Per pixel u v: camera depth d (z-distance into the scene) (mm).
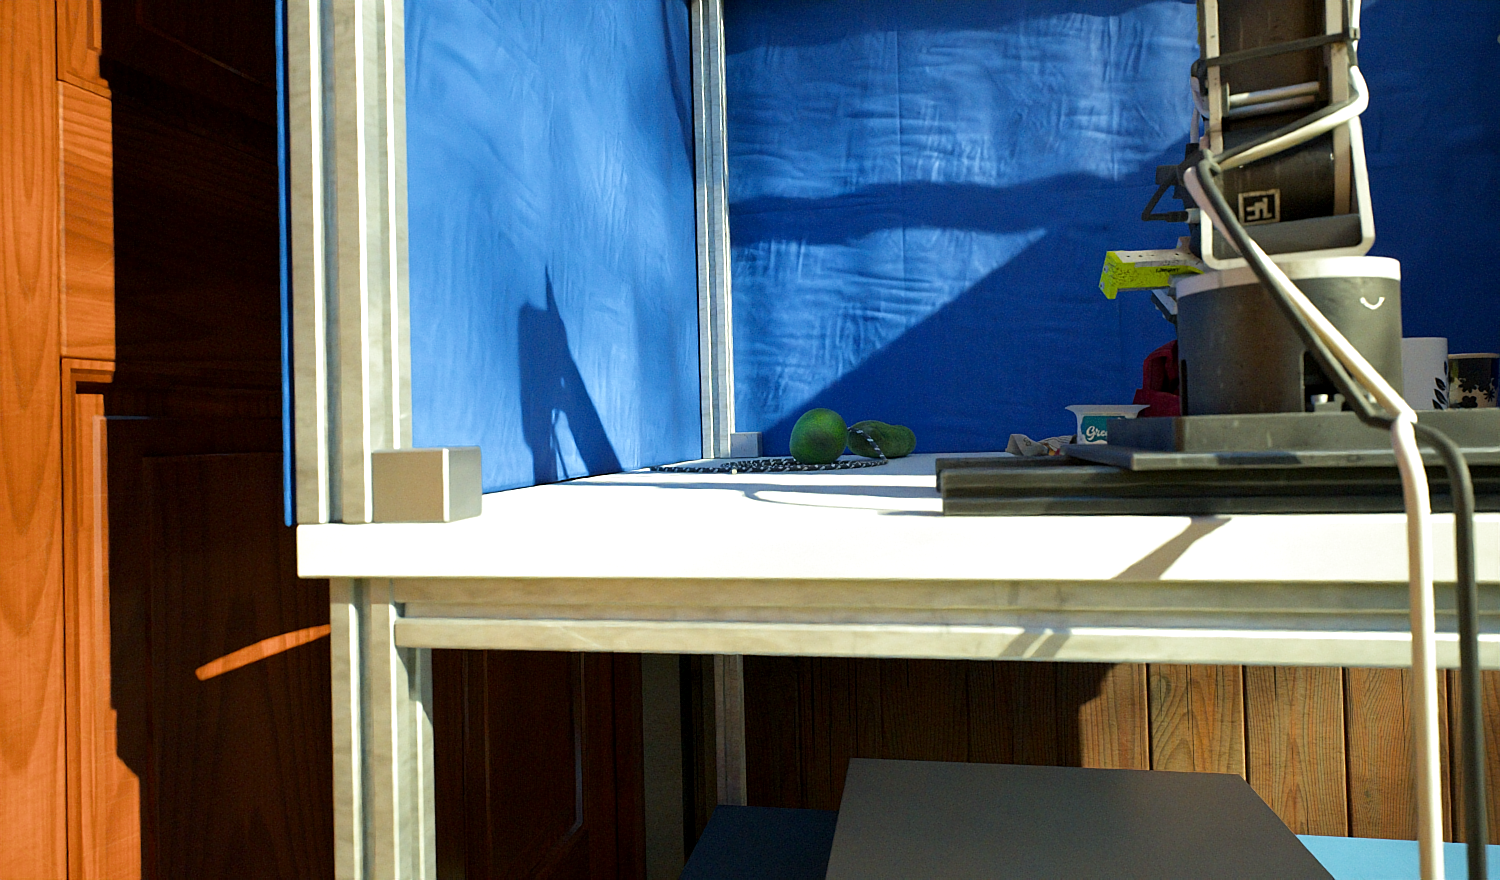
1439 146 1123
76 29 535
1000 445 1224
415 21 577
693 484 673
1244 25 474
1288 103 462
